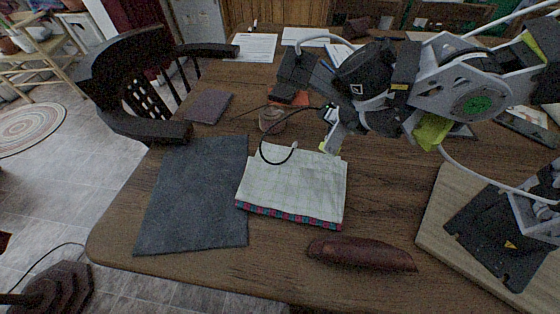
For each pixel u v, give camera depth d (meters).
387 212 0.405
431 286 0.325
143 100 0.764
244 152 0.500
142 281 0.956
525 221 0.299
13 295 0.751
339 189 0.422
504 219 0.314
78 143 1.527
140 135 0.495
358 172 0.467
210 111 0.589
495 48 0.198
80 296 0.893
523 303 0.293
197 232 0.378
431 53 0.210
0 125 1.659
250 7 1.968
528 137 0.534
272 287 0.327
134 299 0.911
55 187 1.284
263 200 0.403
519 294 0.300
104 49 0.590
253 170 0.453
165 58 0.773
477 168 0.471
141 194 0.435
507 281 0.304
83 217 1.157
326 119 0.362
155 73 1.781
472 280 0.325
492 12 0.926
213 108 0.598
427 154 0.499
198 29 2.093
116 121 0.526
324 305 0.312
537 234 0.282
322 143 0.356
